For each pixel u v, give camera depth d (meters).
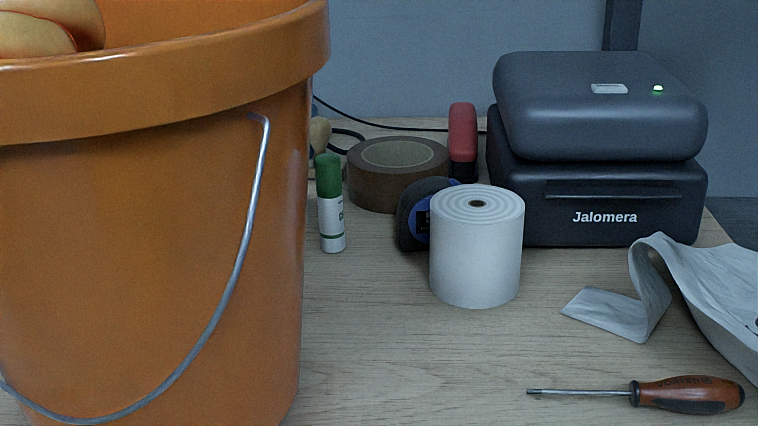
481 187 0.613
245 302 0.380
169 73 0.283
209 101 0.298
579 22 0.964
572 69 0.696
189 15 0.494
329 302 0.600
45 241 0.312
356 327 0.566
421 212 0.650
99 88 0.272
